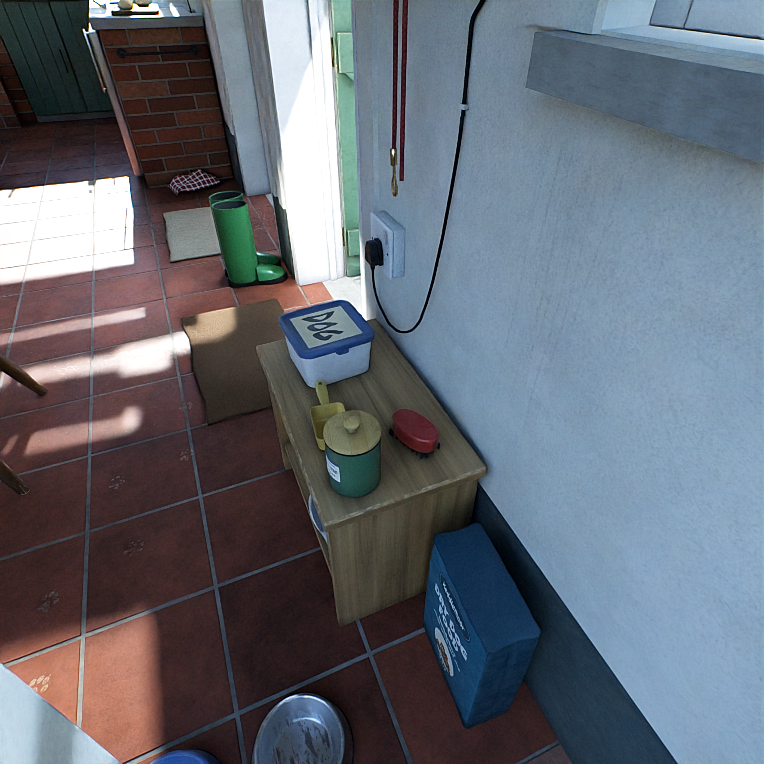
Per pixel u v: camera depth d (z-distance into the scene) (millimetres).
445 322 1039
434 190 941
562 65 529
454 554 942
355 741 1035
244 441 1657
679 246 507
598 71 490
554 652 954
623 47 468
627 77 463
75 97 4555
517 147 694
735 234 454
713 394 514
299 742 1029
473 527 987
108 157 3876
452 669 1020
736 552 538
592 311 640
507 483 969
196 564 1328
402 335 1291
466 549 947
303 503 1470
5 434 1688
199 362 1958
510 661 868
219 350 2022
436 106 861
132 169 3675
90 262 2601
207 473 1557
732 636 573
